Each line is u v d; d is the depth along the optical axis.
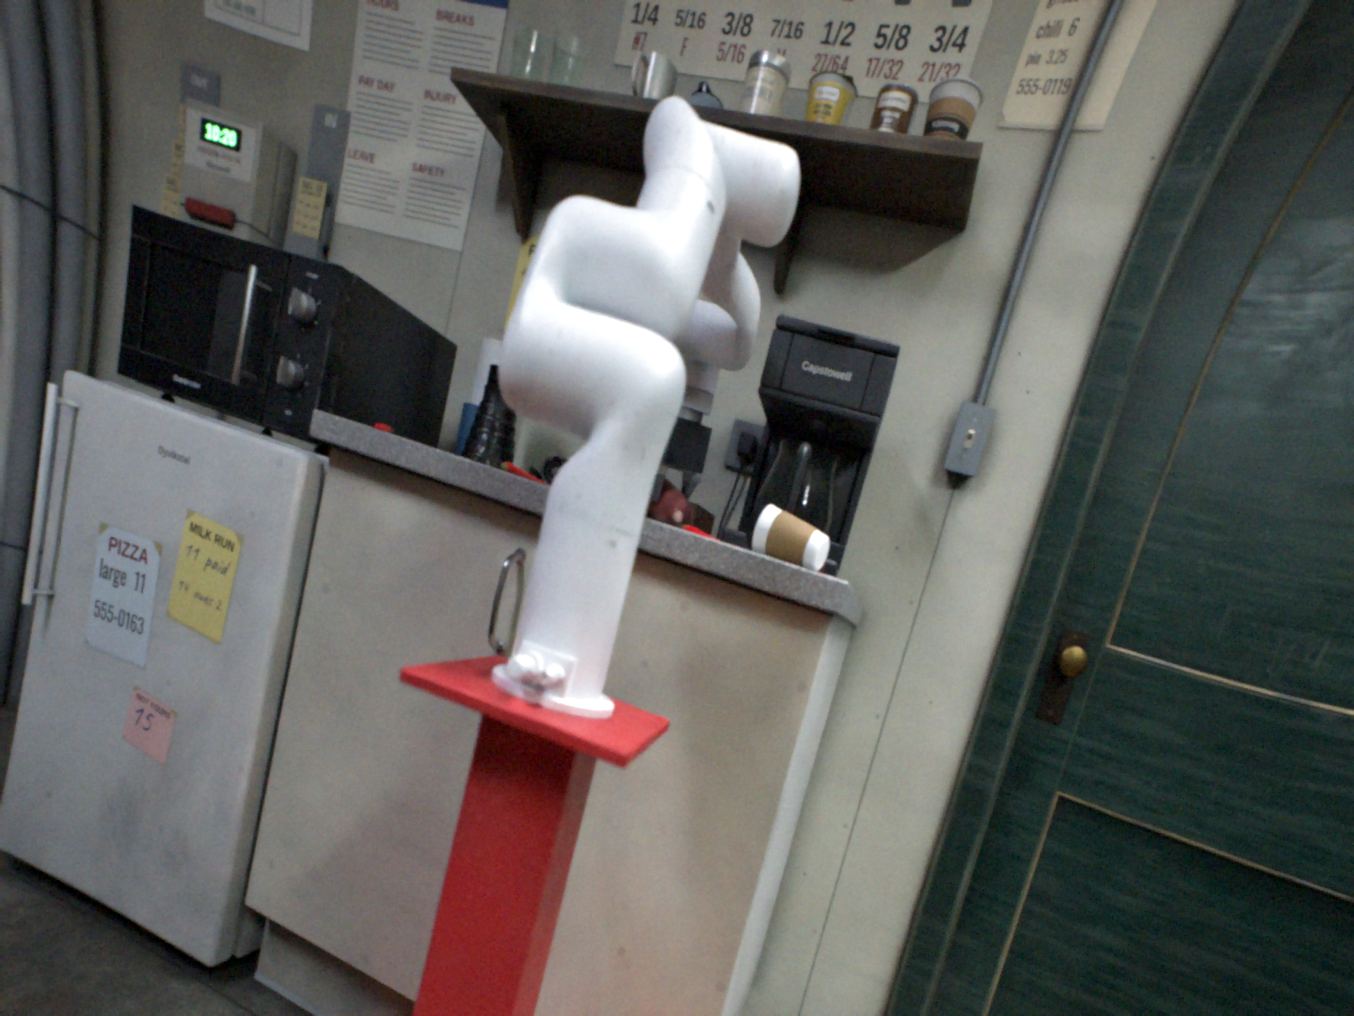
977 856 1.570
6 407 2.088
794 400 1.213
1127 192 1.378
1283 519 1.426
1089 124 1.392
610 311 0.730
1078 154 1.398
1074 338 1.409
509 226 1.763
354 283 1.293
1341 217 1.404
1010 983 1.604
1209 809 1.467
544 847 0.716
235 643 1.299
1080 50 1.395
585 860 1.139
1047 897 1.574
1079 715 1.528
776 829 1.102
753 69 1.430
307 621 1.283
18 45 1.972
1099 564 1.505
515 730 0.713
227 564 1.296
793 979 1.630
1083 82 1.376
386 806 1.250
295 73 1.929
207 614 1.315
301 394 1.297
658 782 1.095
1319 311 1.409
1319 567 1.416
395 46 1.834
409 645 1.221
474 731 1.190
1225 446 1.446
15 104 1.986
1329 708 1.411
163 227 1.373
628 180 1.667
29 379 2.063
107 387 1.365
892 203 1.445
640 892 1.112
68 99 2.015
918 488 1.506
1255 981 1.473
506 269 1.771
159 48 2.048
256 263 1.314
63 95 2.012
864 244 1.518
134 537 1.360
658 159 0.748
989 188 1.443
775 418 1.350
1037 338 1.428
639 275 0.705
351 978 1.368
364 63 1.863
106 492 1.377
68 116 2.018
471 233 1.796
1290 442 1.421
